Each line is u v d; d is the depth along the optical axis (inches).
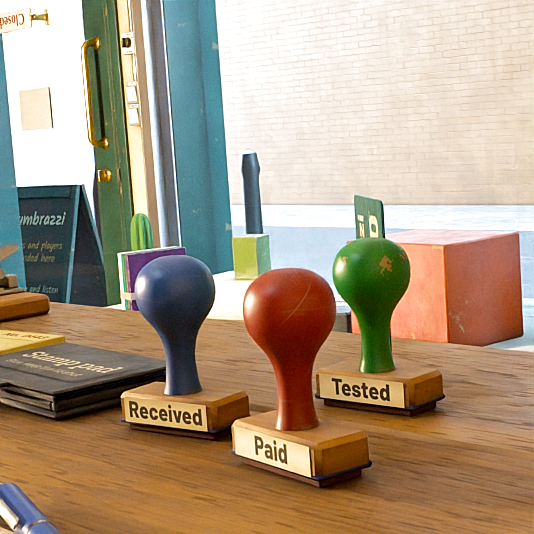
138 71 148.51
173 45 149.90
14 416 21.08
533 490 15.08
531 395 19.95
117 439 19.00
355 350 24.83
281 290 15.82
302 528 14.27
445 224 444.45
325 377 20.02
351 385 19.67
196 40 152.53
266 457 16.44
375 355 19.60
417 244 101.71
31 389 20.86
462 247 100.87
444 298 100.05
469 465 16.32
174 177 151.10
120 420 19.51
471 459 16.59
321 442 15.63
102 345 27.47
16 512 14.50
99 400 20.95
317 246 398.74
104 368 21.98
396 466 16.51
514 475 15.74
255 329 16.02
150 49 150.04
